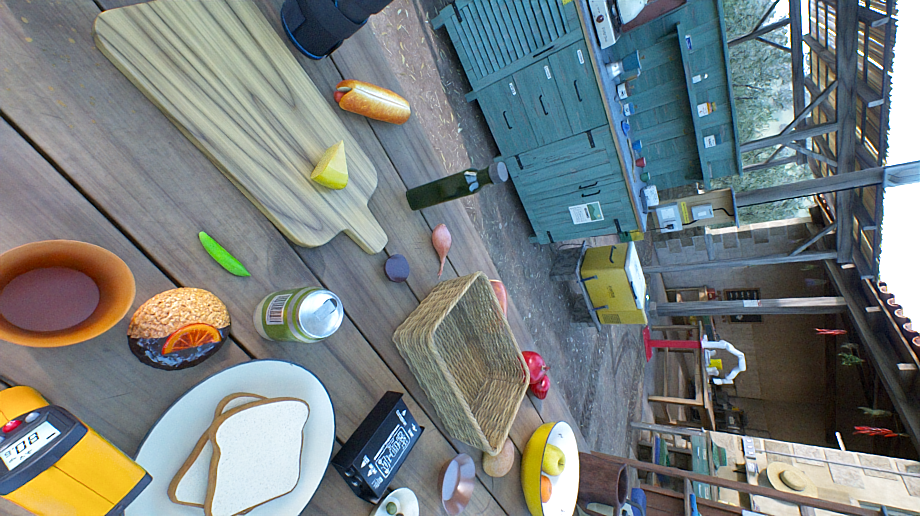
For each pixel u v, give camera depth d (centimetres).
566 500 93.7
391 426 53.3
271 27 49.5
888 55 285.5
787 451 396.9
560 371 297.7
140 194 37.0
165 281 37.7
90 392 32.3
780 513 359.4
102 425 32.6
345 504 50.5
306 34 51.6
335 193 54.2
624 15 184.1
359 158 58.9
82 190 34.1
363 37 65.8
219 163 42.1
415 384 64.4
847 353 776.7
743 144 391.4
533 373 88.3
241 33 46.0
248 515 40.4
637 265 292.8
